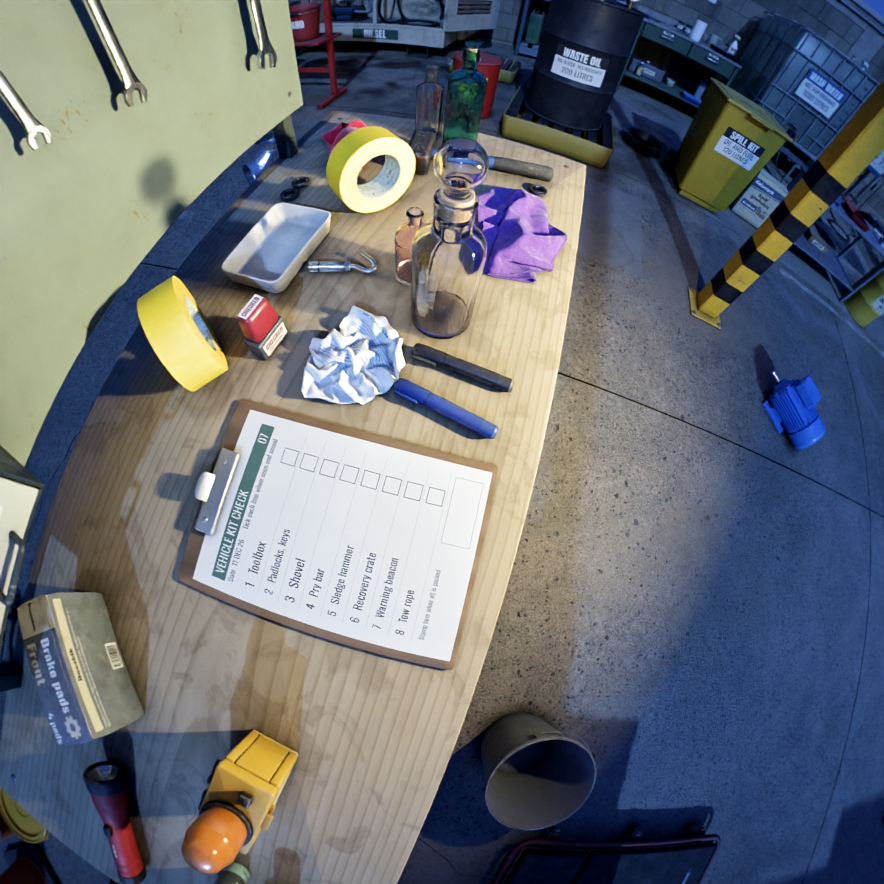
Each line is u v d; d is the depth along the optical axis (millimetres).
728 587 1153
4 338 208
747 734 929
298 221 520
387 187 522
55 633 219
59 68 135
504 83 2418
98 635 277
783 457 1376
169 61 238
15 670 243
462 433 429
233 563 353
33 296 229
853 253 2456
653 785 871
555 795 734
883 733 840
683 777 877
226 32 277
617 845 717
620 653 1059
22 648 265
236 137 420
